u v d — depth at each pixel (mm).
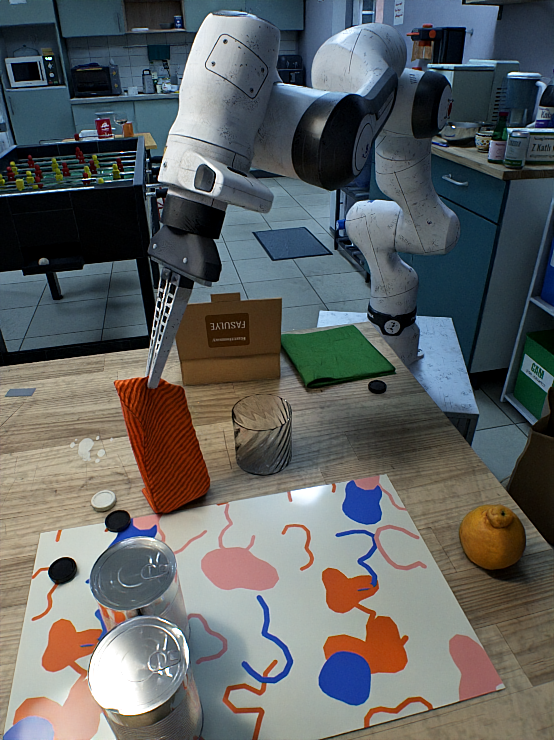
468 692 450
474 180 1826
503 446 1839
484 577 553
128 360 957
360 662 477
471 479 680
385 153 970
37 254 1811
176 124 487
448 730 425
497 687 452
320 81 692
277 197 4906
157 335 563
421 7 2938
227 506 648
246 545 596
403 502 649
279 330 820
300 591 543
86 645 495
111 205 1708
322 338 995
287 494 663
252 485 680
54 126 4991
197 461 635
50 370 933
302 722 433
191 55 473
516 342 1921
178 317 549
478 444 1852
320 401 836
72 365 946
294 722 433
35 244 1720
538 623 504
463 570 561
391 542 595
